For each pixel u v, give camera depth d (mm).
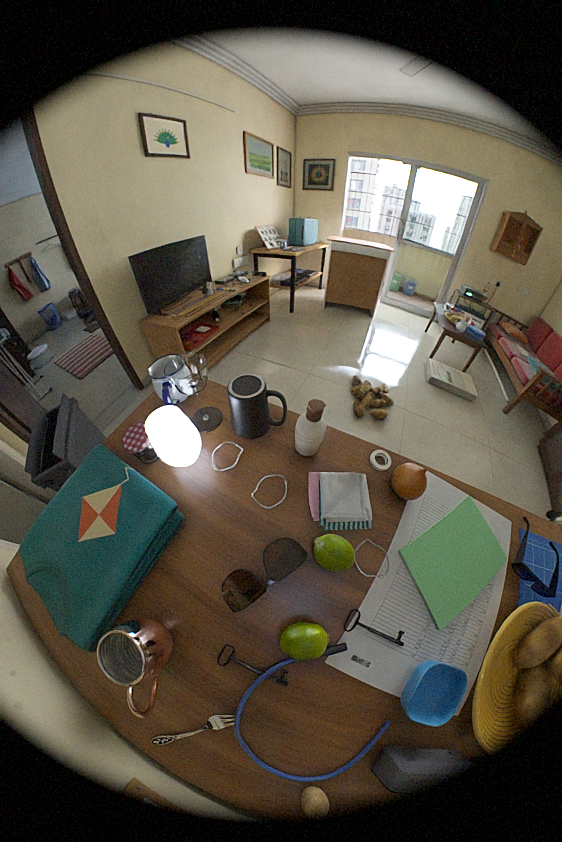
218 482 399
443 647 190
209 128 790
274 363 1824
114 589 236
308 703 167
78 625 192
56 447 605
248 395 374
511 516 306
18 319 2437
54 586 226
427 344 2122
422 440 1311
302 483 396
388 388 1539
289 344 2013
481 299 1767
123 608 247
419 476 324
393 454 427
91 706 126
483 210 1177
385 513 351
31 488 850
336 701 165
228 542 331
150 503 330
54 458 755
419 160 1150
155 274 1168
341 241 1855
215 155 1010
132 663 172
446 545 291
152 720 131
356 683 180
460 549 282
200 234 1421
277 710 161
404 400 1546
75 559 258
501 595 215
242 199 1542
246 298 2146
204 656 214
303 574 297
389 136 1061
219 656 213
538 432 1299
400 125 897
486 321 2035
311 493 377
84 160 440
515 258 1232
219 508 368
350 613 251
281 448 444
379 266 1938
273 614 259
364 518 340
